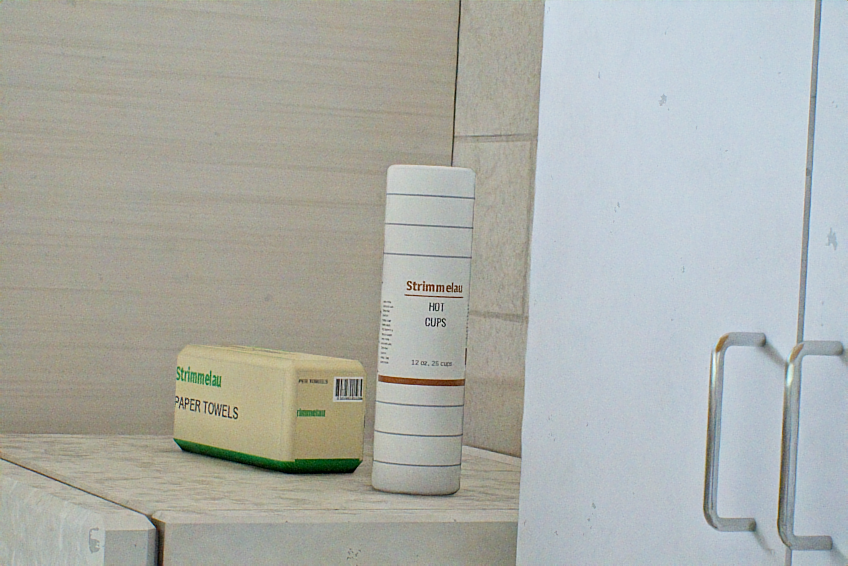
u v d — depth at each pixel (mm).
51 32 2683
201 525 1981
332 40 2827
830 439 1635
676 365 1815
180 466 2371
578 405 1947
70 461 2366
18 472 2245
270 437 2364
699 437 1783
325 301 2836
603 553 1902
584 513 1932
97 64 2707
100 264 2718
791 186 1688
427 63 2880
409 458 2221
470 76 2868
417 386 2219
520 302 2732
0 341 2672
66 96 2693
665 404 1827
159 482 2220
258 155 2793
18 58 2669
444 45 2888
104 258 2719
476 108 2850
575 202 1964
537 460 2005
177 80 2748
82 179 2705
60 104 2691
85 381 2716
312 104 2819
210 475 2303
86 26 2700
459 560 2083
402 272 2224
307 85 2816
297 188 2815
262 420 2378
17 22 2667
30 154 2679
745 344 1703
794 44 1691
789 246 1687
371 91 2850
